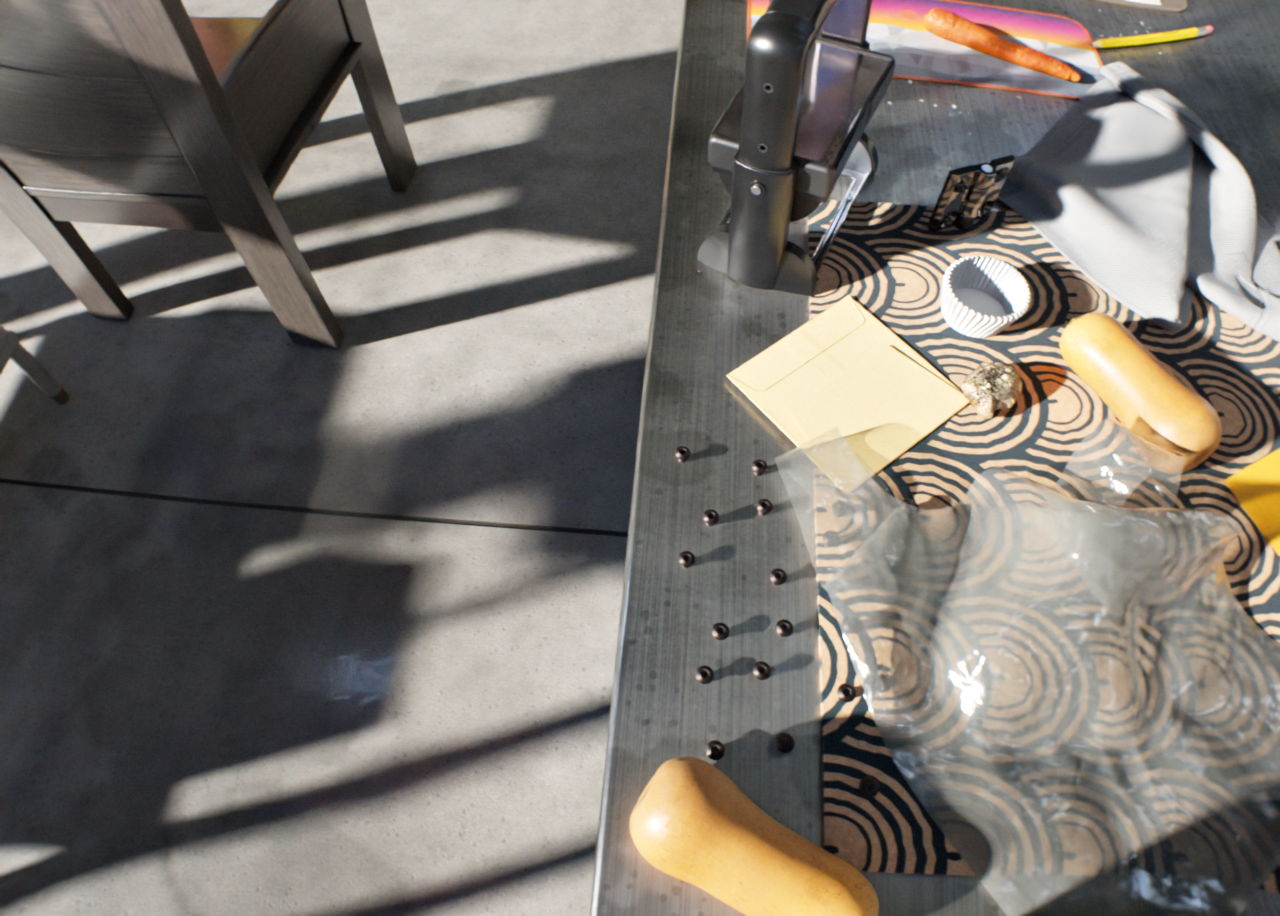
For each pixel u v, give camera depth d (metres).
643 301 1.749
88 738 1.272
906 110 0.727
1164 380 0.507
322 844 1.203
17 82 1.147
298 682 1.331
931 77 0.750
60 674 1.327
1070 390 0.564
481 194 1.918
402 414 1.600
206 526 1.476
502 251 1.824
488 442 1.567
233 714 1.302
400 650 1.359
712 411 0.561
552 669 1.342
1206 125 0.732
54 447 1.564
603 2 2.334
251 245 1.415
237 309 1.741
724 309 0.608
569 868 1.192
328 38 1.464
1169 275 0.590
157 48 1.044
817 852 0.385
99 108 1.164
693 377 0.576
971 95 0.740
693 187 0.674
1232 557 0.498
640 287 1.770
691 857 0.375
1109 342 0.528
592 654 1.355
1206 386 0.567
